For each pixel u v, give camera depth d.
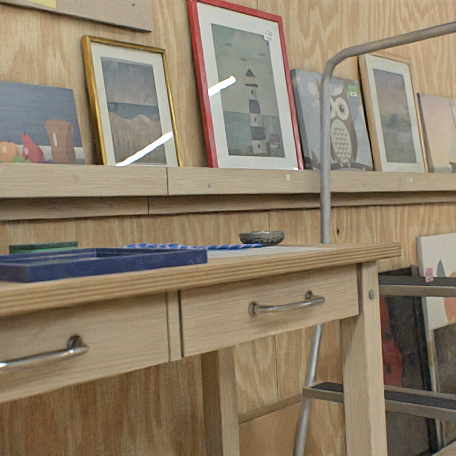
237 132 1.641
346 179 1.885
